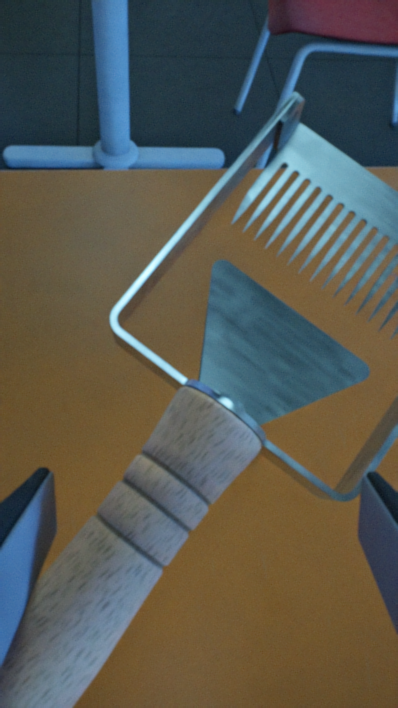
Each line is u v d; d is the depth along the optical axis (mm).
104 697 242
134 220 397
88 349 337
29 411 312
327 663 255
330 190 202
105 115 1402
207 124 1690
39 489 151
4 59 1797
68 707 136
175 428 151
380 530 143
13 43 1849
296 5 1187
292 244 396
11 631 128
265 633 260
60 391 320
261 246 392
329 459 309
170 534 145
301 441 314
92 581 138
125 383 326
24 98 1695
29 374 325
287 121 188
